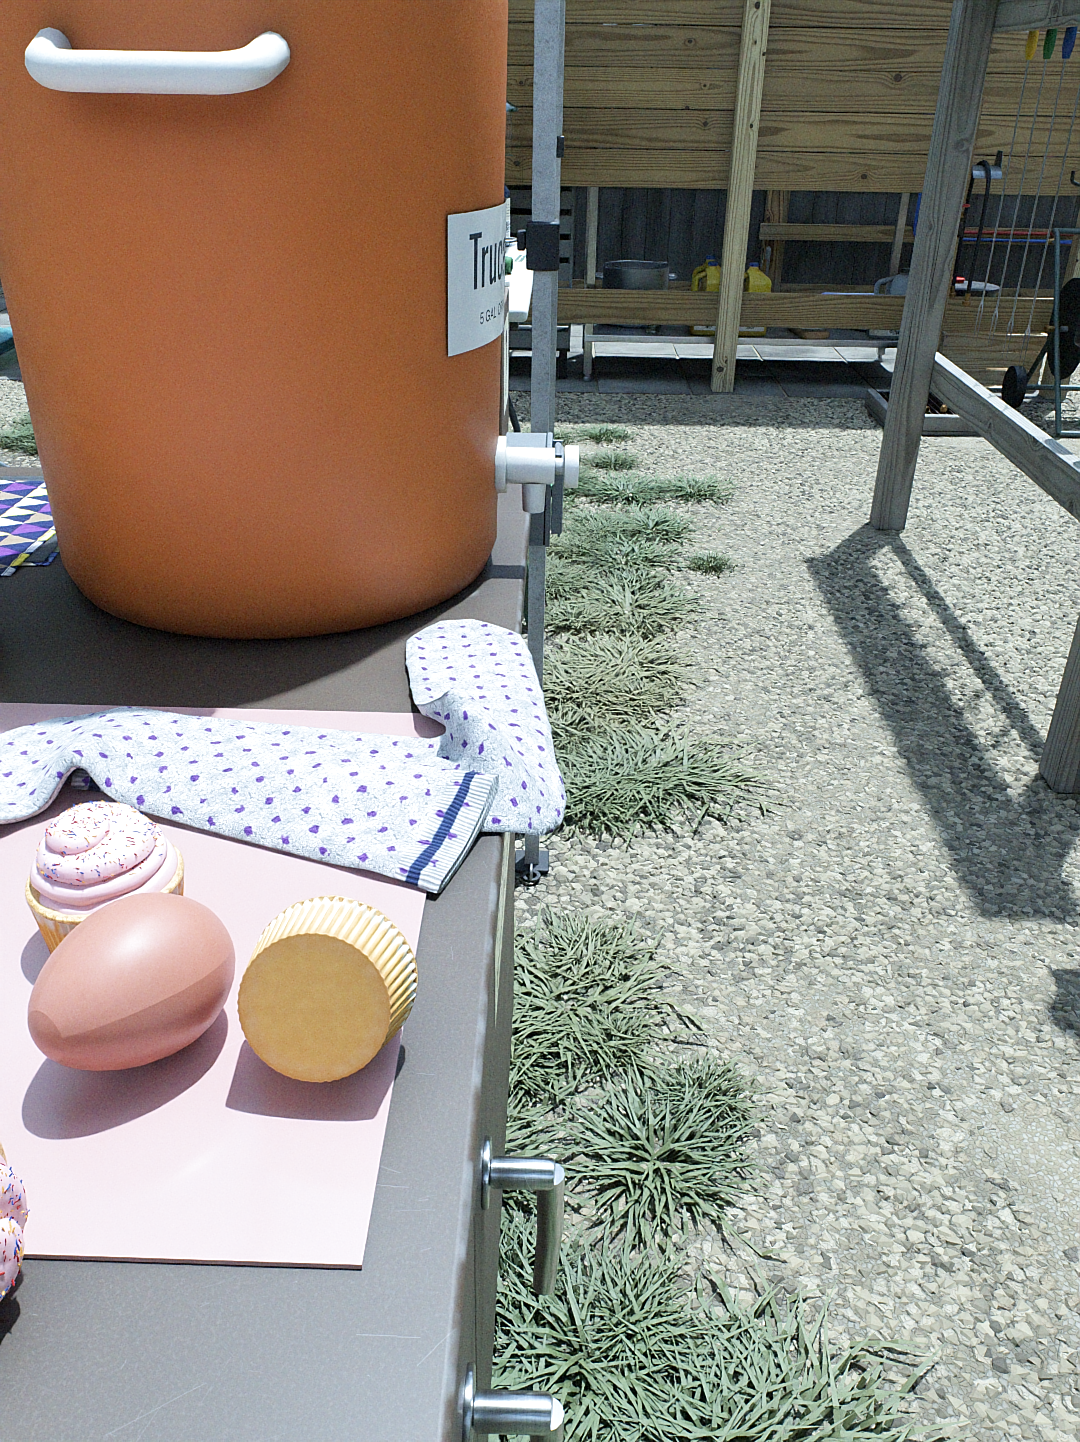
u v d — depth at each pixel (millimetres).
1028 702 2604
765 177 4763
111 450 696
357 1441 314
